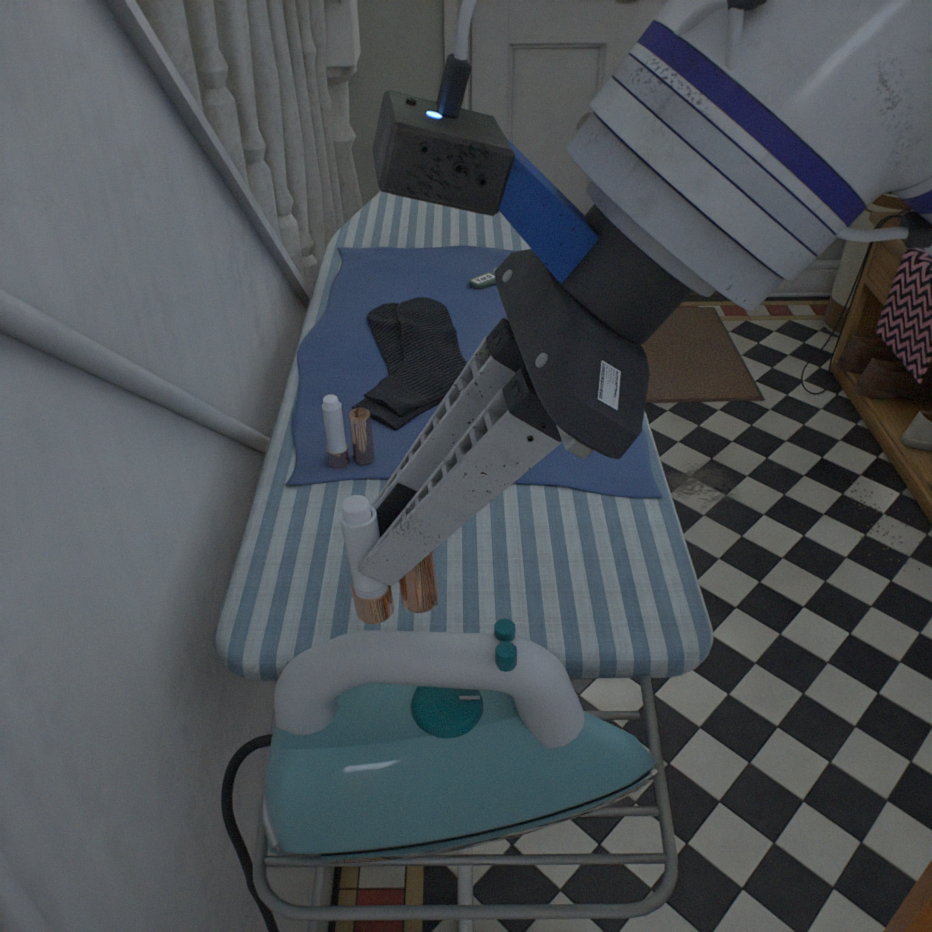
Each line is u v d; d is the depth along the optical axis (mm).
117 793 513
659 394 2424
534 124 2591
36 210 421
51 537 433
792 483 2120
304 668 461
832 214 278
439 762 474
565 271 316
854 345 2363
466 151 275
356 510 378
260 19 960
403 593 418
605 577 656
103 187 501
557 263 314
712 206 270
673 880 489
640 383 312
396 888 1343
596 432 297
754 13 253
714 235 277
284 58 1091
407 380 861
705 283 307
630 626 617
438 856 502
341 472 760
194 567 665
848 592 1829
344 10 1448
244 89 901
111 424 509
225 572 752
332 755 470
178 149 636
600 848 1388
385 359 907
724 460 2196
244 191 783
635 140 275
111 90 514
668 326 2736
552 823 510
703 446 2244
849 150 261
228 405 766
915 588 1836
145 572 562
